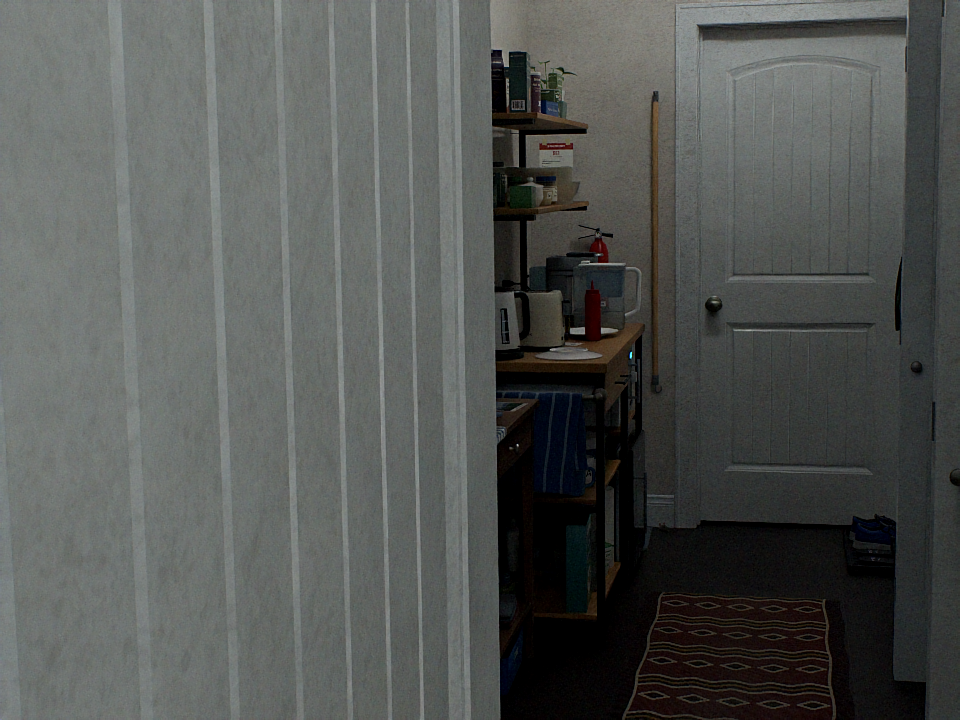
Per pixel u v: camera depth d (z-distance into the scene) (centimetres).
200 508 42.6
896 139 579.3
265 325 48.3
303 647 52.9
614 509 521.3
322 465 55.1
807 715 393.9
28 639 32.2
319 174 54.5
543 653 451.0
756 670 430.8
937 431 259.4
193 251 41.9
